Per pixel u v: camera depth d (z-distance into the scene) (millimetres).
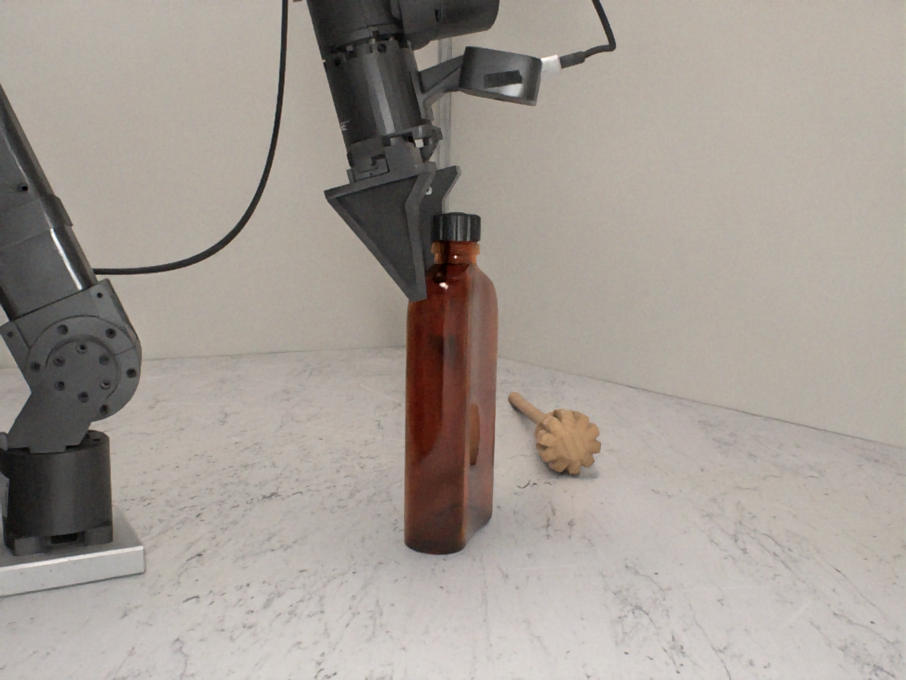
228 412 919
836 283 866
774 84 919
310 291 1431
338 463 719
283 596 447
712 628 418
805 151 890
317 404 975
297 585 462
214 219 1329
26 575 436
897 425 814
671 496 642
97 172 1228
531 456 757
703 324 1026
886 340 820
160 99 1264
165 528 547
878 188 820
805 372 903
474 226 519
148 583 458
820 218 879
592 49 491
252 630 406
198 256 566
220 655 380
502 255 1394
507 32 1352
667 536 553
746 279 967
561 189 1252
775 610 440
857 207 841
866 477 703
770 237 935
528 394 1070
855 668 377
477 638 404
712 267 1010
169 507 590
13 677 353
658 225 1084
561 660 384
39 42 1165
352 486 653
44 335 440
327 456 742
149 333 1295
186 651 383
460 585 467
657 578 482
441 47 1495
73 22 1186
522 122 1329
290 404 972
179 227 1301
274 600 442
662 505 620
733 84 968
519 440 818
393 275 488
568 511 602
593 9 1171
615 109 1143
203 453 741
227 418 888
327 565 492
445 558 507
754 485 675
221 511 584
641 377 1124
